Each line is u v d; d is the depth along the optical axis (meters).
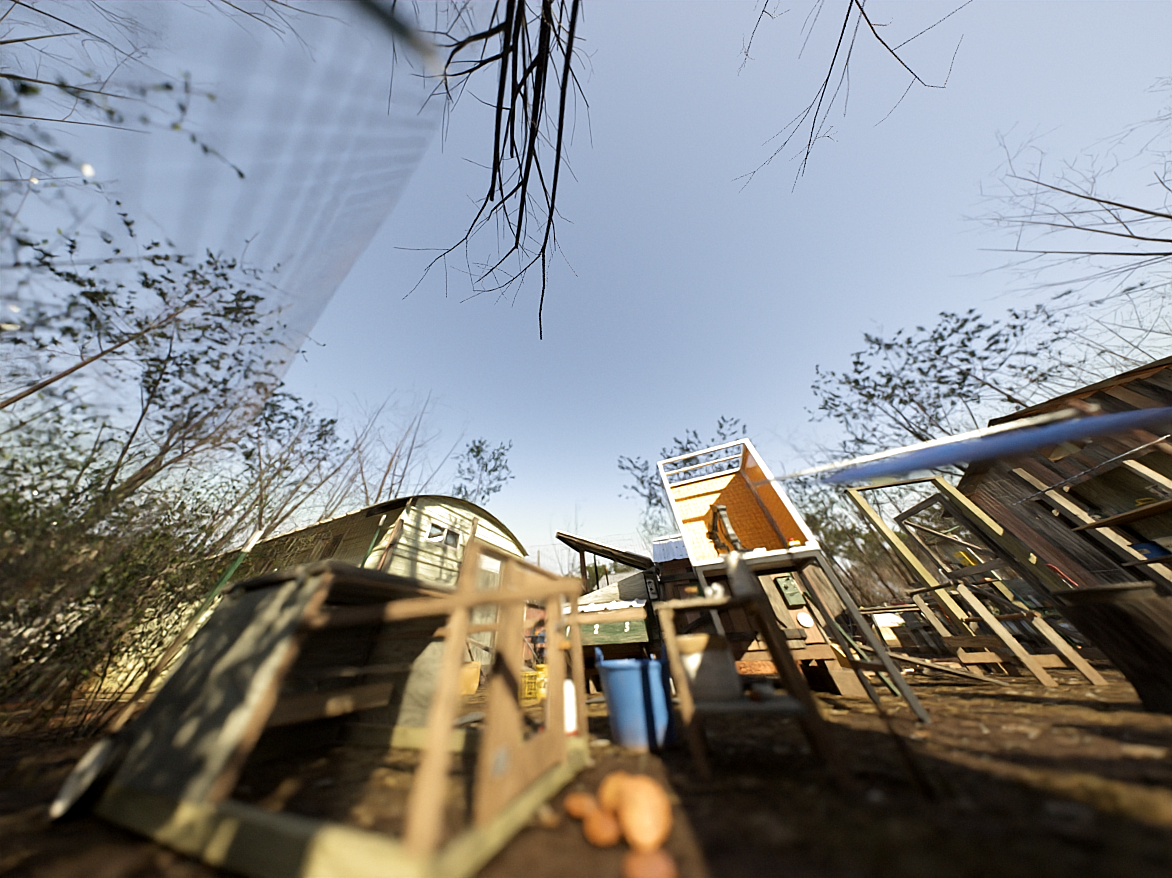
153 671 1.340
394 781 0.938
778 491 2.077
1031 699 1.530
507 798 0.637
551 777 0.795
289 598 1.022
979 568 3.277
